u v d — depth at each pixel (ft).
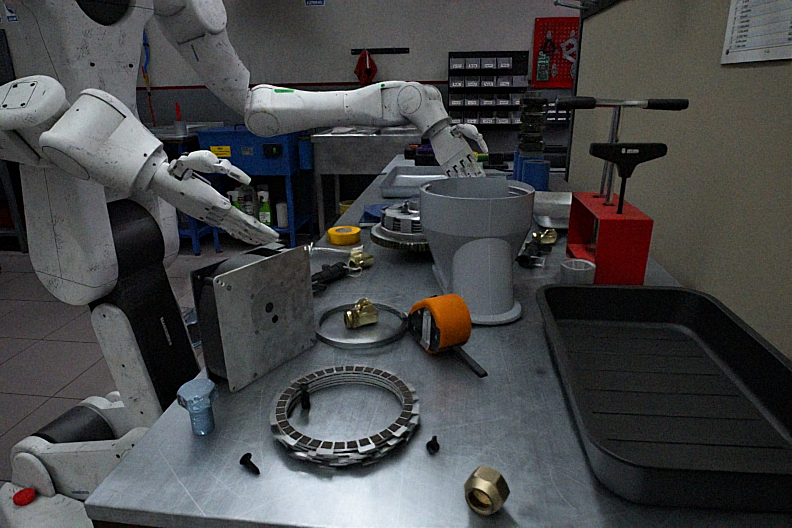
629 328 1.917
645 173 3.007
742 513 1.087
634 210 2.282
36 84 1.956
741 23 1.963
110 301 2.821
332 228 3.136
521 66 11.725
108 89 2.513
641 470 1.055
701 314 1.836
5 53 13.016
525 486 1.182
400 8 11.635
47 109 1.912
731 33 2.038
